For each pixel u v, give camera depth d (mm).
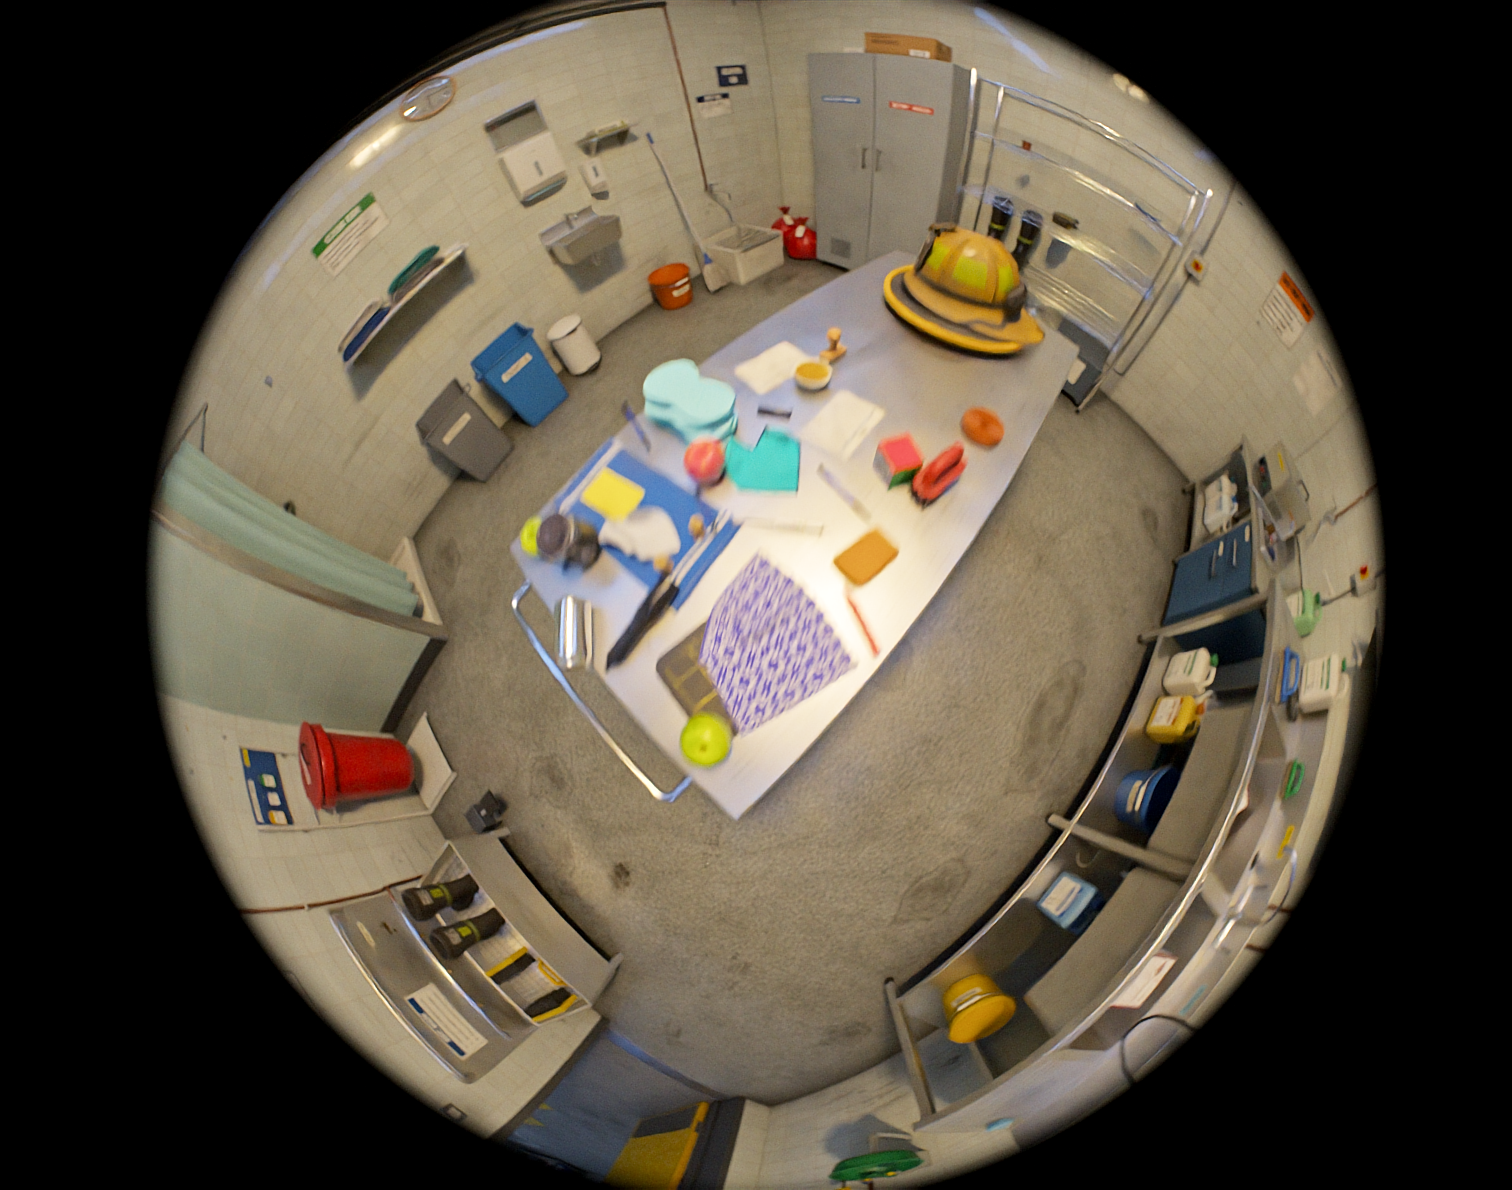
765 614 576
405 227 592
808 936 1073
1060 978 402
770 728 531
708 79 790
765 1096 652
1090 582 1361
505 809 1318
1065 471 1535
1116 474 1500
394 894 672
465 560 1737
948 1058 539
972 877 1072
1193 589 1022
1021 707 1259
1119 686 1202
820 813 1239
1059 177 708
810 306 799
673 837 1253
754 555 610
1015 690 1283
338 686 997
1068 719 1209
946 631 1387
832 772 1282
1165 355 1062
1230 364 639
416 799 1296
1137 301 981
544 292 1582
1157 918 290
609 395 1950
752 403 708
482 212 876
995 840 1109
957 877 1083
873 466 639
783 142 1525
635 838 1259
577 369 1994
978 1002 582
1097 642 1280
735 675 553
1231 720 462
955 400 671
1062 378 677
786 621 570
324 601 811
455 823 1298
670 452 691
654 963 1057
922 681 1344
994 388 676
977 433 613
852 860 1167
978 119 665
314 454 913
